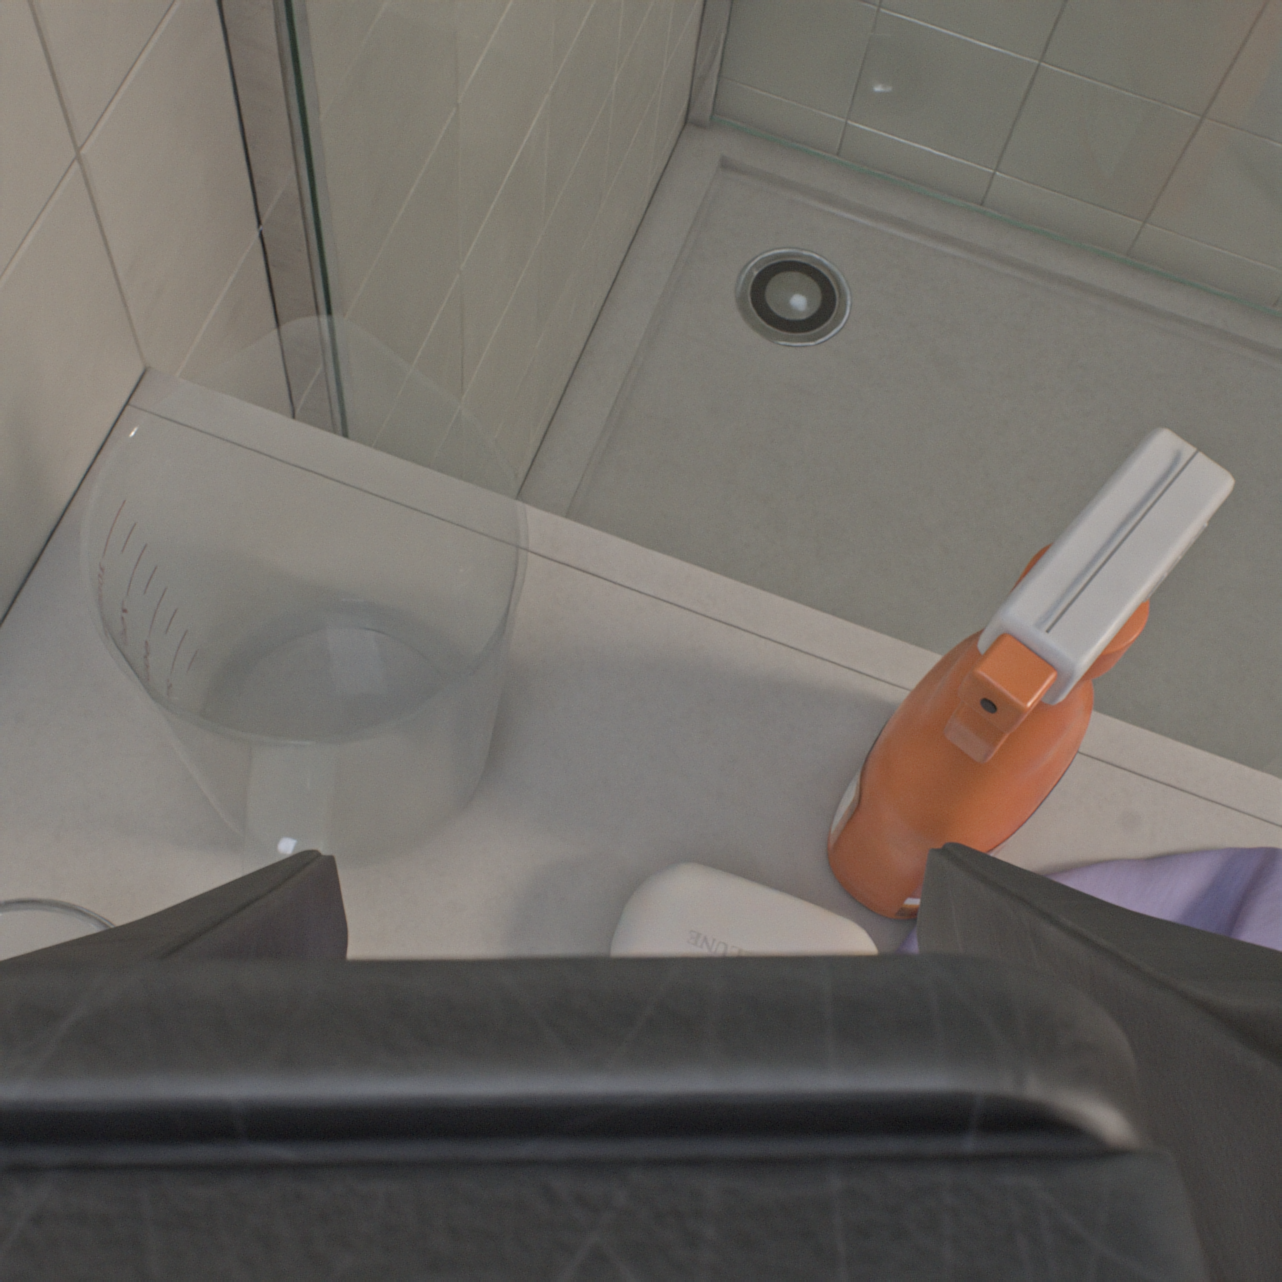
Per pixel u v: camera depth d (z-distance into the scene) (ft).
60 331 1.934
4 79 1.637
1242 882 2.015
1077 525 1.366
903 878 1.849
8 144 1.686
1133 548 1.361
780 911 1.881
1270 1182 0.260
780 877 2.000
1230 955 0.329
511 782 2.019
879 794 1.762
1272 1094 0.257
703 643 2.106
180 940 0.359
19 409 1.905
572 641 2.093
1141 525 1.371
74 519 2.104
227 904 0.401
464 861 1.978
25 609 2.054
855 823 1.854
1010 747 1.646
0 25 1.598
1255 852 2.023
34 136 1.728
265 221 2.376
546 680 2.071
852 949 1.870
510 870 1.979
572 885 1.978
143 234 2.052
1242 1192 0.271
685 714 2.068
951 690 1.670
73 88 1.769
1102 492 1.383
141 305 2.117
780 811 2.031
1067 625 1.325
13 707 2.007
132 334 2.133
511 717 2.050
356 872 1.964
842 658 2.112
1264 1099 0.260
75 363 1.999
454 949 1.939
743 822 2.022
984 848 1.763
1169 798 2.075
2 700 2.009
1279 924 1.928
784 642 2.115
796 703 2.085
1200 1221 0.290
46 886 1.930
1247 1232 0.270
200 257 2.241
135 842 1.957
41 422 1.968
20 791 1.969
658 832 2.010
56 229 1.840
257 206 2.368
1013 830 1.775
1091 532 1.363
